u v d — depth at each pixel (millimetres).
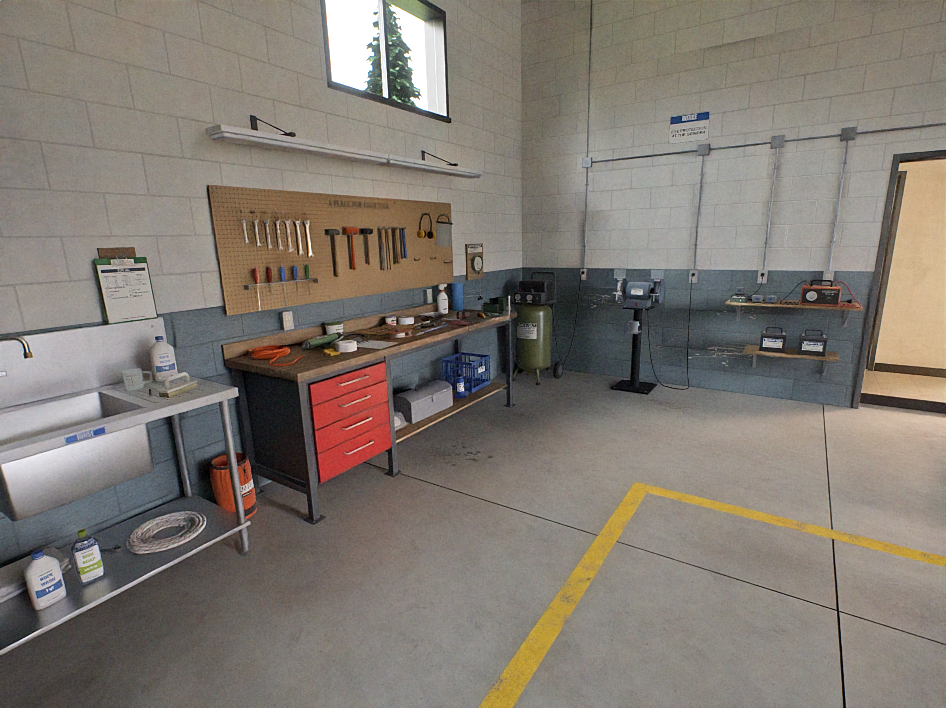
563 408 4620
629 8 4746
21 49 2081
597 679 1790
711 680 1774
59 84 2197
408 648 1946
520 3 5291
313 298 3434
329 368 2766
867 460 3430
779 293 4564
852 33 3921
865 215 4112
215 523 2527
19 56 2079
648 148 4915
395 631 2033
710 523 2733
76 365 2344
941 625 1993
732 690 1733
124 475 2083
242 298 2998
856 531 2627
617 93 4965
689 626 2020
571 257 5596
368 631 2036
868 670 1799
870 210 4087
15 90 2080
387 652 1930
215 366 2932
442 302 4518
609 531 2682
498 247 5463
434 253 4494
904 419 4148
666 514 2831
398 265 4114
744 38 4307
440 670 1843
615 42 4877
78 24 2229
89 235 2349
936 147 3796
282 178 3163
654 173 4934
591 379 5530
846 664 1826
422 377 4590
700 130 4634
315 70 3279
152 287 2601
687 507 2898
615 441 3851
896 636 1945
